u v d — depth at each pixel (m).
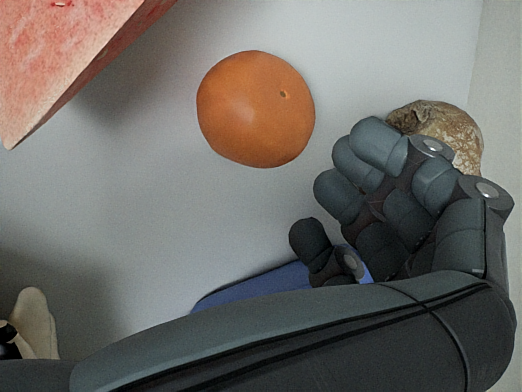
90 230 0.246
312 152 0.306
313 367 0.056
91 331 0.272
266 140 0.215
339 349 0.058
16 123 0.149
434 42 0.324
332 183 0.189
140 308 0.285
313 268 0.195
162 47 0.226
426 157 0.133
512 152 0.380
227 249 0.302
